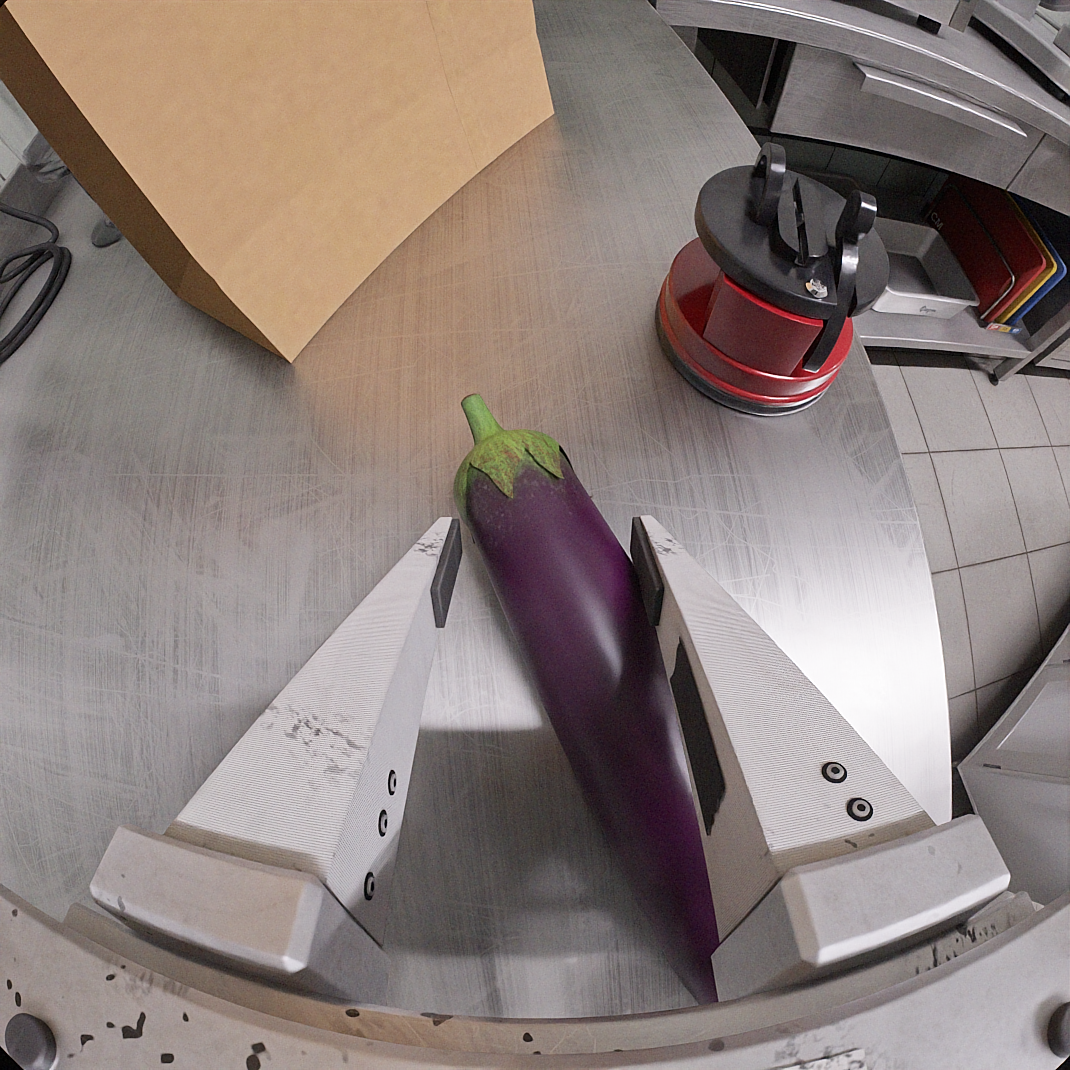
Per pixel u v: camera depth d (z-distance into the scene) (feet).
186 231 0.386
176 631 0.522
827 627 0.491
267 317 0.541
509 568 0.400
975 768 2.337
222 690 0.502
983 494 3.316
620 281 0.616
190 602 0.531
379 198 0.578
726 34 1.518
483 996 0.400
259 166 0.411
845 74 1.189
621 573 0.395
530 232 0.647
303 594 0.528
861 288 0.384
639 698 0.359
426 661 0.329
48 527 0.574
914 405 3.552
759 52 1.349
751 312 0.422
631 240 0.636
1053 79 0.929
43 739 0.484
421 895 0.437
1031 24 0.950
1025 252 2.320
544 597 0.383
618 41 0.837
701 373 0.539
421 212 0.652
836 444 0.544
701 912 0.308
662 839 0.331
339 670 0.253
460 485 0.425
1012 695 2.860
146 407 0.613
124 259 0.726
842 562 0.508
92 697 0.502
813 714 0.215
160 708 0.497
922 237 3.030
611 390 0.573
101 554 0.555
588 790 0.377
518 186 0.678
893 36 0.959
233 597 0.530
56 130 0.292
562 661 0.376
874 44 1.002
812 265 0.385
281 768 0.189
